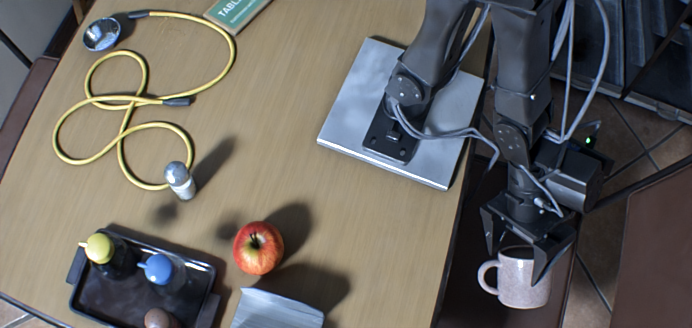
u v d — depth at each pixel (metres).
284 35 0.944
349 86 0.888
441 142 0.852
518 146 0.668
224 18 0.943
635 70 1.560
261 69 0.916
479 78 0.899
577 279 1.511
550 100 0.645
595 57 1.703
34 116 0.879
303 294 0.773
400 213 0.822
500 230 0.852
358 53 0.914
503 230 0.857
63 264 0.779
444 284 0.783
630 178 1.638
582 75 1.639
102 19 0.927
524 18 0.499
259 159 0.853
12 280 0.765
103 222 0.808
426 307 0.768
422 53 0.674
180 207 0.820
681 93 1.664
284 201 0.827
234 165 0.848
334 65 0.921
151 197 0.825
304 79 0.910
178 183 0.761
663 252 0.808
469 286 1.035
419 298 0.773
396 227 0.814
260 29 0.949
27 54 1.541
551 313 1.013
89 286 0.763
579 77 1.653
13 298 0.754
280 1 0.974
